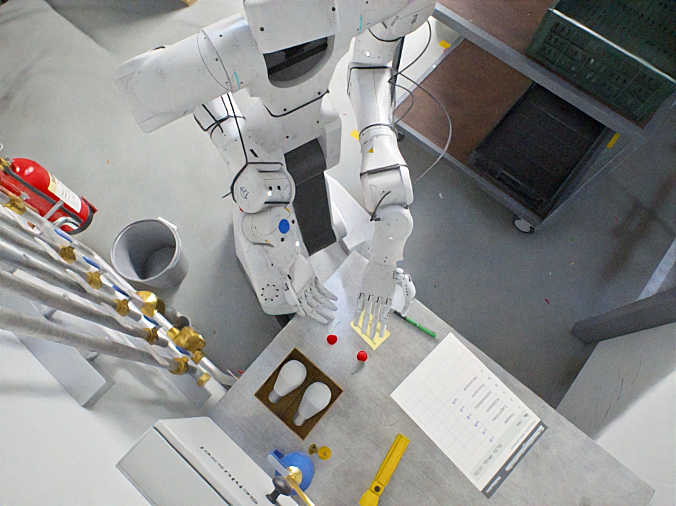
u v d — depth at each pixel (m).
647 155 2.300
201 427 0.695
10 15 2.576
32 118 2.343
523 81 2.191
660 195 2.224
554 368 1.940
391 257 0.937
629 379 1.456
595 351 1.842
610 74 1.273
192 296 2.032
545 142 2.062
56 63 2.463
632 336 1.648
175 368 0.949
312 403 0.982
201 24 2.564
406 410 1.029
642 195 2.223
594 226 2.165
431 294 2.045
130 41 2.518
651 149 2.312
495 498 0.971
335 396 1.037
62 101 2.380
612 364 1.632
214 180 2.230
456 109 2.132
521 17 1.453
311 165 1.123
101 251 2.100
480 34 1.418
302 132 0.974
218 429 0.770
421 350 1.075
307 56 0.757
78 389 0.630
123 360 0.995
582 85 1.347
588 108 1.347
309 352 1.071
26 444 0.448
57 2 2.612
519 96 2.015
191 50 0.659
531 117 2.107
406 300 0.965
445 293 2.047
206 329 1.983
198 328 1.984
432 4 0.794
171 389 1.108
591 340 1.912
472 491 0.975
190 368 1.041
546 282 2.069
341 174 2.247
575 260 2.106
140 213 2.167
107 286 1.112
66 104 2.374
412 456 0.997
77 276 0.869
